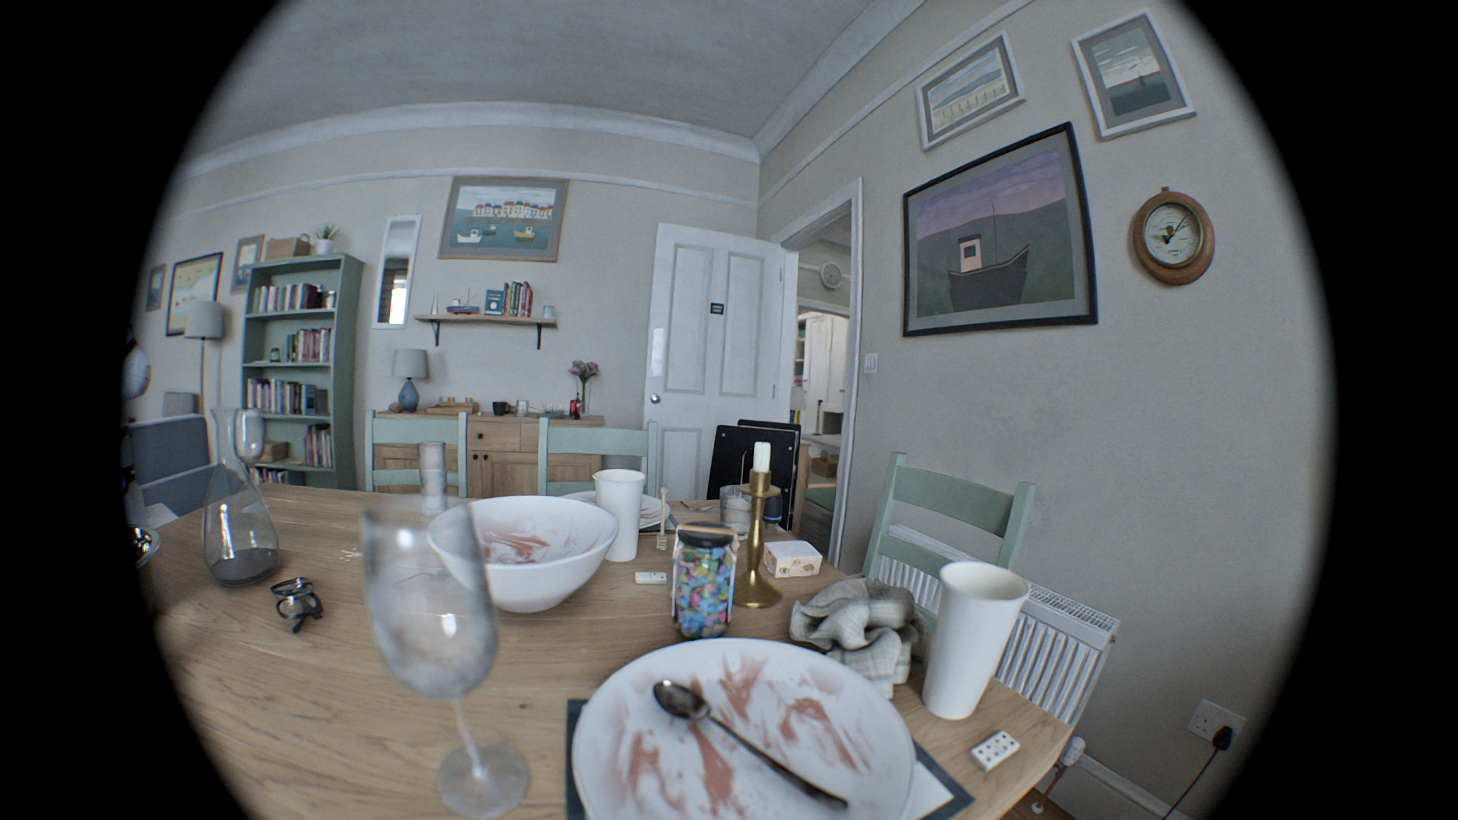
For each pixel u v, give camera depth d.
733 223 2.843
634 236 2.603
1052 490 0.862
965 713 0.279
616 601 0.491
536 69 1.750
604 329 2.612
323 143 1.553
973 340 1.144
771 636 0.442
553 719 0.270
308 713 0.160
